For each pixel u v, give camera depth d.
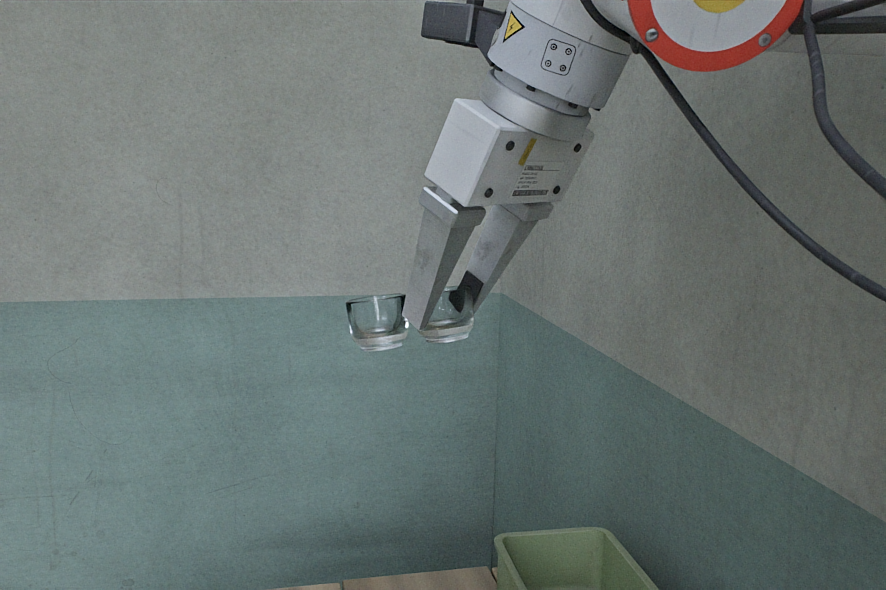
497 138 0.448
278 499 1.244
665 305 0.736
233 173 1.141
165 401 1.179
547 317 1.052
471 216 0.484
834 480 0.519
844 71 0.502
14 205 1.087
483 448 1.305
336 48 1.141
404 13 1.153
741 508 0.623
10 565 1.173
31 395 1.137
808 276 0.540
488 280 0.563
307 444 1.239
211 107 1.119
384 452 1.269
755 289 0.599
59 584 1.194
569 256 0.971
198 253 1.151
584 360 0.930
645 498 0.784
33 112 1.071
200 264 1.154
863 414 0.492
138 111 1.099
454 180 0.470
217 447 1.209
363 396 1.244
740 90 0.613
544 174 0.509
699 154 0.673
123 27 1.076
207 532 1.229
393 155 1.186
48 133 1.080
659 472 0.754
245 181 1.147
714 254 0.653
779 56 0.565
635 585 0.661
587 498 0.930
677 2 0.320
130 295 1.141
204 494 1.217
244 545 1.246
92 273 1.125
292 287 1.189
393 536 1.298
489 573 0.771
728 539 0.642
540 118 0.458
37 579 1.186
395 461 1.275
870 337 0.485
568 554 0.732
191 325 1.167
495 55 0.461
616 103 0.831
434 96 1.184
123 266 1.132
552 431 1.042
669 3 0.320
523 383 1.159
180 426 1.191
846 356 0.505
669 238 0.727
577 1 0.423
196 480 1.211
